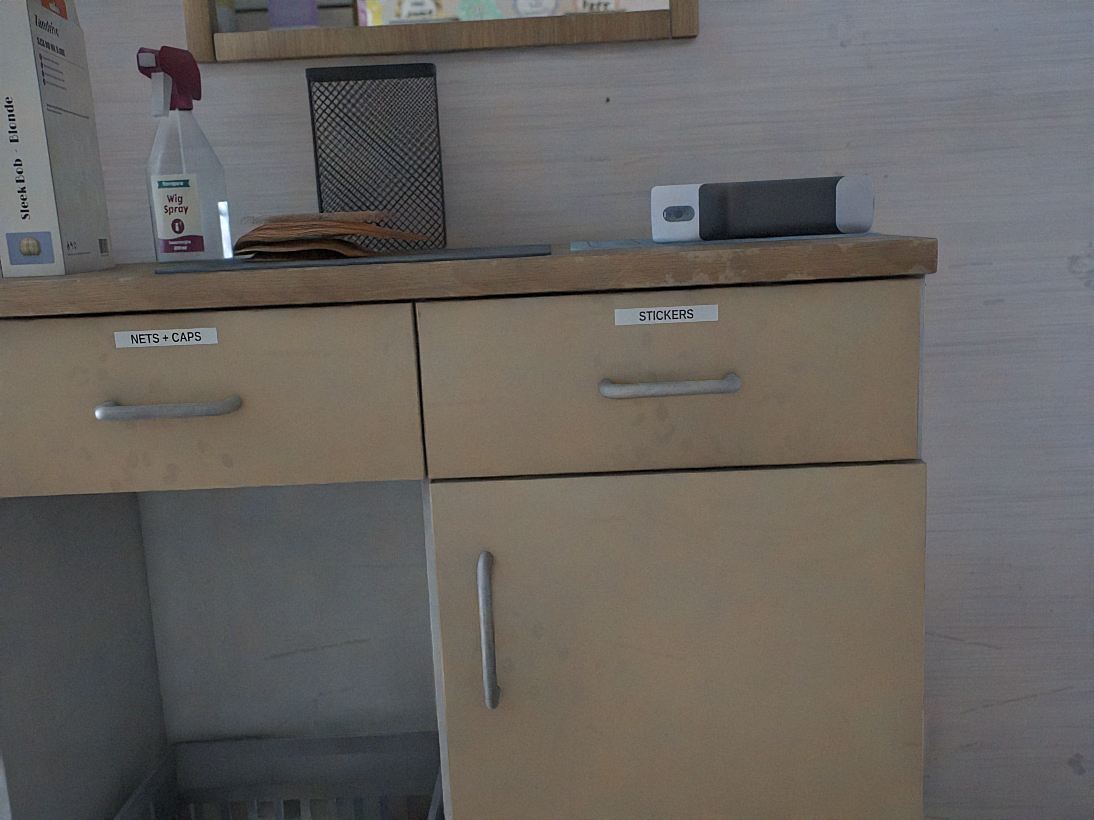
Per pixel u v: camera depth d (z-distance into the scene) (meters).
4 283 0.904
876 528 0.937
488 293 0.896
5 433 0.938
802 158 1.256
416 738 1.336
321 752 1.342
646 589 0.952
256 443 0.935
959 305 1.285
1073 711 1.380
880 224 1.268
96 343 0.921
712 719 0.975
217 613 1.371
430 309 0.909
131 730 1.301
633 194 1.268
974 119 1.244
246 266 0.931
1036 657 1.367
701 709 0.973
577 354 0.913
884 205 1.264
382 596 1.361
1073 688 1.374
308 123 1.261
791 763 0.981
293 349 0.918
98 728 1.216
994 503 1.330
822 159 1.256
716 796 0.989
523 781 0.991
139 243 1.293
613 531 0.943
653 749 0.982
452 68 1.245
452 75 1.247
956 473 1.324
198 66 1.252
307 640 1.375
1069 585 1.348
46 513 1.117
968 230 1.268
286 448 0.935
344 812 1.420
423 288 0.896
